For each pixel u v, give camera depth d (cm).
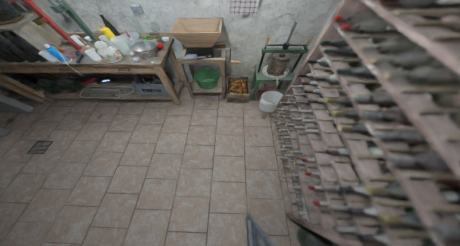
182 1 135.0
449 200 51.4
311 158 109.8
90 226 133.7
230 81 217.7
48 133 190.2
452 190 52.0
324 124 93.4
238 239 126.2
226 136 183.3
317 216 101.0
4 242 127.7
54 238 128.7
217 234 128.4
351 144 70.2
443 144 39.4
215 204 141.4
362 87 72.0
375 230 62.7
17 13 128.7
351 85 72.9
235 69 212.0
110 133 188.6
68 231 131.4
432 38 42.3
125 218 136.2
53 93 213.4
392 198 57.0
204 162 165.0
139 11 139.5
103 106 215.8
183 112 206.1
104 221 135.1
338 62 83.7
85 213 139.0
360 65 97.4
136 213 138.3
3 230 132.6
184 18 143.9
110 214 138.2
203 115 202.6
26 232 131.4
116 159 168.8
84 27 130.3
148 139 182.8
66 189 151.9
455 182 55.3
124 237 128.4
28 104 220.6
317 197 95.1
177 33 127.6
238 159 166.3
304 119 107.5
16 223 135.4
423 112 44.1
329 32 87.7
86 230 131.6
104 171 161.2
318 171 100.1
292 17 144.7
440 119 43.9
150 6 139.3
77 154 173.0
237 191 147.5
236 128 189.7
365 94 67.3
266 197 144.1
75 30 164.2
